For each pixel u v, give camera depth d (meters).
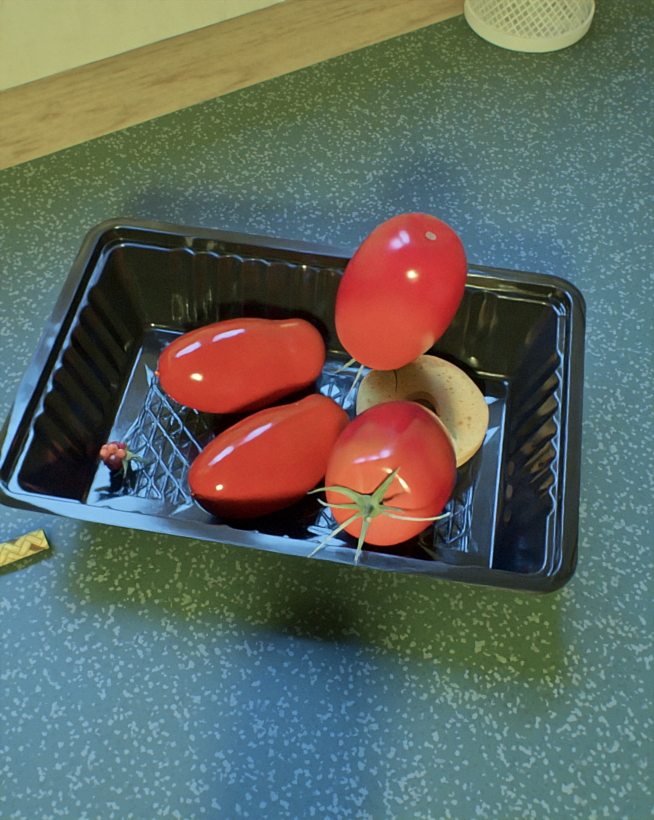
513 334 0.439
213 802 0.349
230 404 0.419
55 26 0.564
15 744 0.360
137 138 0.548
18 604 0.391
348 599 0.393
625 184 0.529
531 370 0.432
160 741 0.361
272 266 0.439
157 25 0.597
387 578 0.398
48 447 0.396
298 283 0.443
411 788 0.352
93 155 0.540
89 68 0.583
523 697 0.371
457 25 0.608
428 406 0.426
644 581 0.398
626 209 0.518
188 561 0.402
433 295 0.372
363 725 0.365
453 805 0.349
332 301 0.446
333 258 0.432
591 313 0.478
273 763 0.357
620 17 0.613
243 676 0.375
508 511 0.409
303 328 0.429
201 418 0.441
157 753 0.359
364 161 0.538
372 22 0.610
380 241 0.373
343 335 0.404
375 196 0.523
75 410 0.415
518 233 0.508
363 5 0.620
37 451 0.387
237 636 0.384
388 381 0.431
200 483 0.381
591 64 0.587
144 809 0.348
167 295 0.458
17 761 0.357
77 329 0.418
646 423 0.442
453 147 0.545
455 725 0.365
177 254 0.444
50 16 0.558
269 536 0.354
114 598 0.393
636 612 0.391
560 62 0.588
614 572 0.400
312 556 0.350
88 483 0.421
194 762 0.357
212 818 0.346
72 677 0.375
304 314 0.454
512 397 0.444
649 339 0.469
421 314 0.377
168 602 0.392
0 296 0.482
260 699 0.370
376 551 0.358
